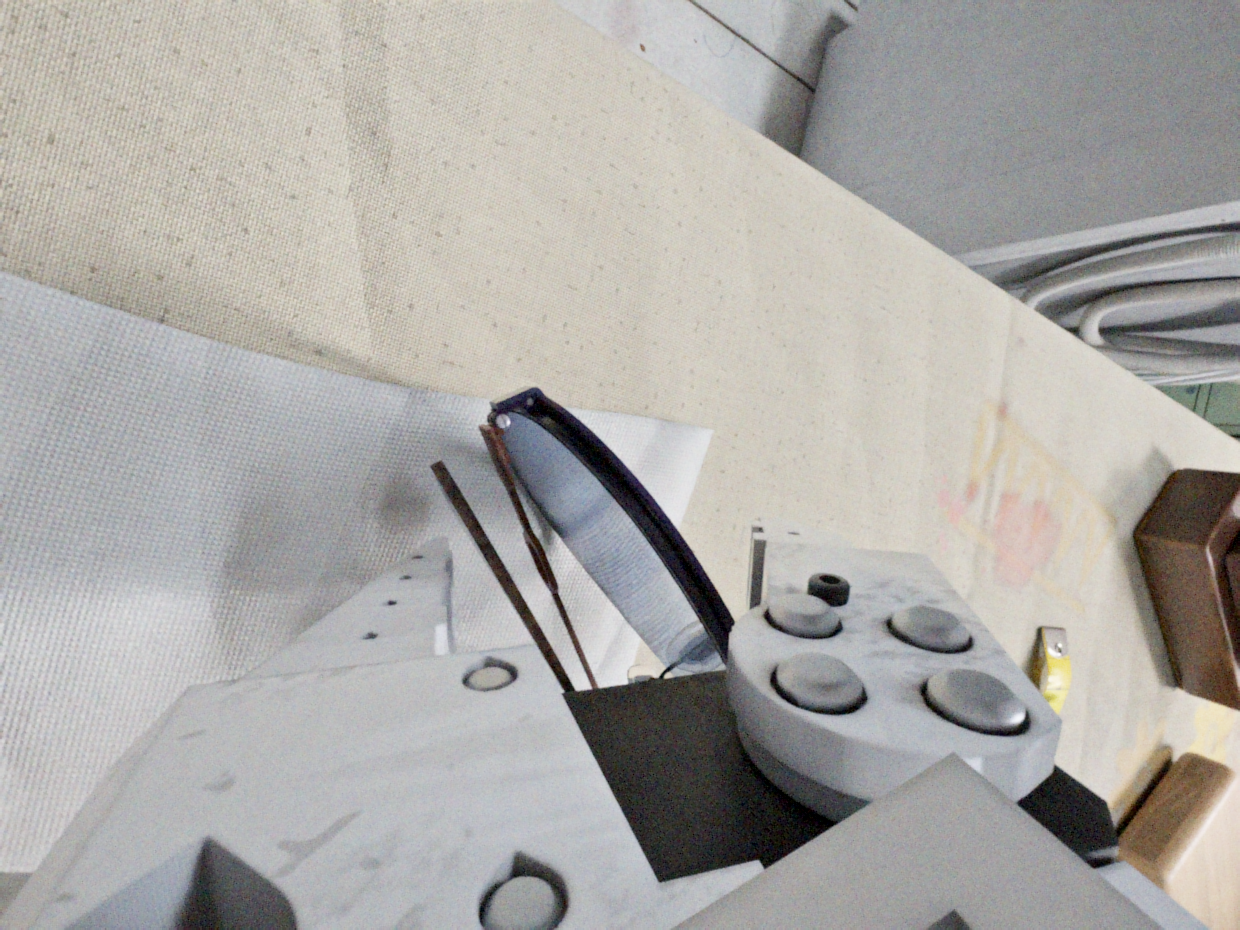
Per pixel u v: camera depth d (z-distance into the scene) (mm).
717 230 146
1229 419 1279
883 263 173
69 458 94
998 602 220
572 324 131
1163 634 289
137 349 96
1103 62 789
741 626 51
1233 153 655
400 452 117
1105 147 765
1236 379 996
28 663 95
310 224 106
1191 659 283
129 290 96
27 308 90
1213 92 684
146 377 97
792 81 1240
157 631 102
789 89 1239
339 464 112
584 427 81
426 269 116
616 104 130
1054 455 227
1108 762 277
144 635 101
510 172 121
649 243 138
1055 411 224
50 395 92
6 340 89
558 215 127
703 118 141
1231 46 676
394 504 117
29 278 90
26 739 96
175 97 96
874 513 184
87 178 92
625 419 139
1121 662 272
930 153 988
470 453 123
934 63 1020
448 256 118
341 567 114
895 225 176
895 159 1047
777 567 63
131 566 99
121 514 98
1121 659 271
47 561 94
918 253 180
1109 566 256
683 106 138
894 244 175
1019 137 868
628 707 52
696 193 142
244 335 104
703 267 145
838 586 55
